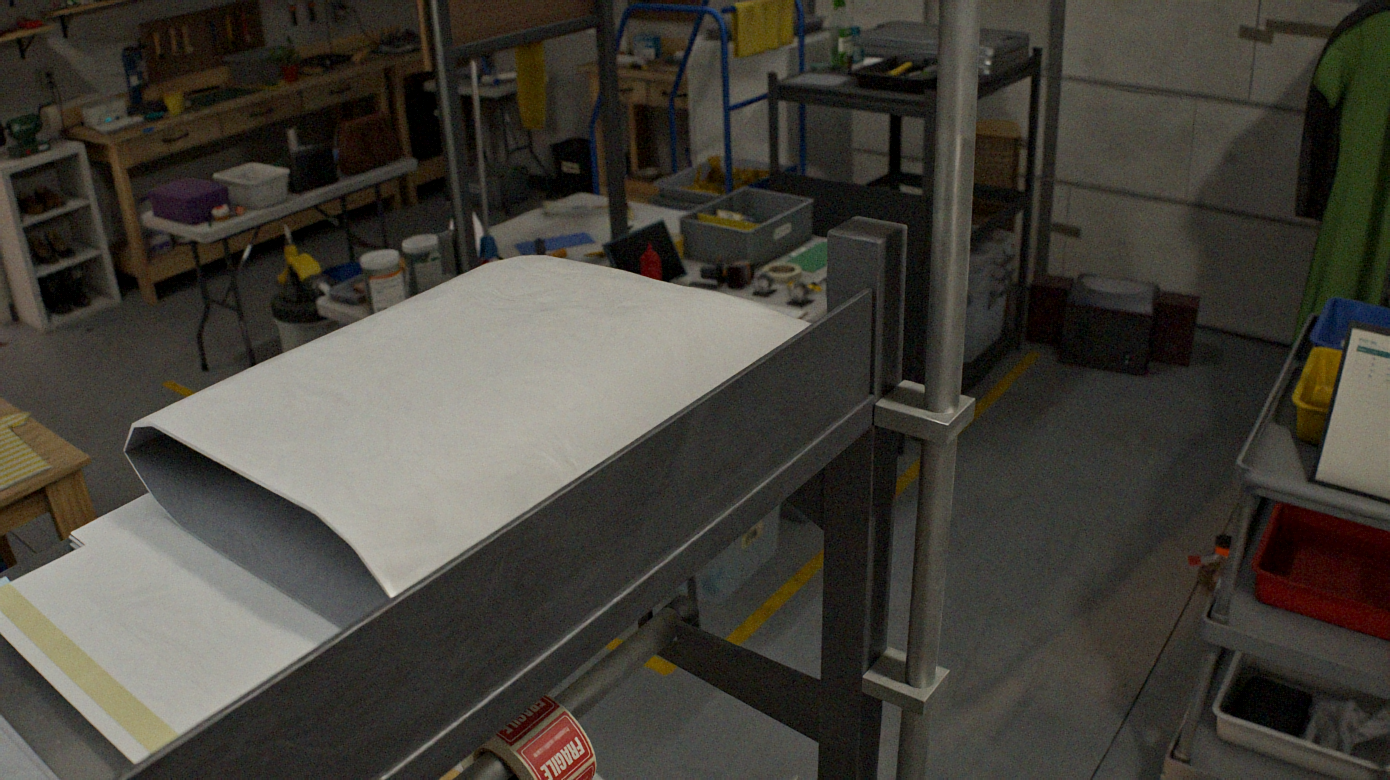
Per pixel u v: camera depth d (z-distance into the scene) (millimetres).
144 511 591
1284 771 2199
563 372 571
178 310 5396
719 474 574
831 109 4449
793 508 3464
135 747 421
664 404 582
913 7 4864
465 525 486
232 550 549
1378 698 2304
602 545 508
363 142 4622
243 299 5473
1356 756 2203
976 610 3051
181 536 565
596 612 514
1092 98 4533
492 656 465
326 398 556
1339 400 1848
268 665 470
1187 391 4120
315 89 5932
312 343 631
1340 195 2656
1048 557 3247
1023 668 2823
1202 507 3420
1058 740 2581
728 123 3706
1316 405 2136
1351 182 2613
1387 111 2496
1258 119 4137
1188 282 4582
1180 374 4249
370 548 457
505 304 656
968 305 3990
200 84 5840
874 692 790
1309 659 1952
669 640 930
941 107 599
